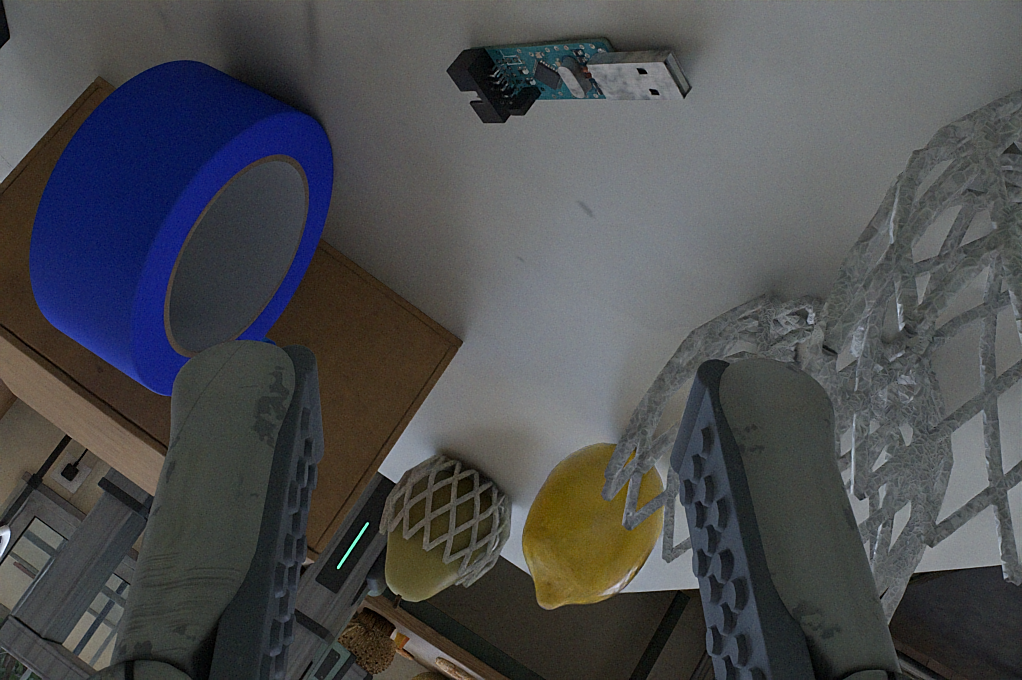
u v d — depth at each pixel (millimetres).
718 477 95
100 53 443
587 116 288
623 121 281
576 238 349
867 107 226
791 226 278
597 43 256
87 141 327
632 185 304
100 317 333
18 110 583
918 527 270
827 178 253
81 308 336
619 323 383
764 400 97
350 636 2141
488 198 360
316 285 473
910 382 297
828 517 89
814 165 252
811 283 294
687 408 104
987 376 231
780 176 263
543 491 456
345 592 1544
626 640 3015
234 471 88
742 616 87
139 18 393
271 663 79
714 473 96
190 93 341
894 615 2016
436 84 317
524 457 587
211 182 330
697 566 99
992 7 185
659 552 597
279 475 89
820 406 97
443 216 391
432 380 478
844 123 234
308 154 380
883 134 230
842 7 207
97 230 323
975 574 1657
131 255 319
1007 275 151
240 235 414
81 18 423
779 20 220
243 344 98
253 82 385
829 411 98
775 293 304
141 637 77
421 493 647
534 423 529
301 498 97
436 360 481
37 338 430
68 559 1540
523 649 2928
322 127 380
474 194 363
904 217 177
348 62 335
